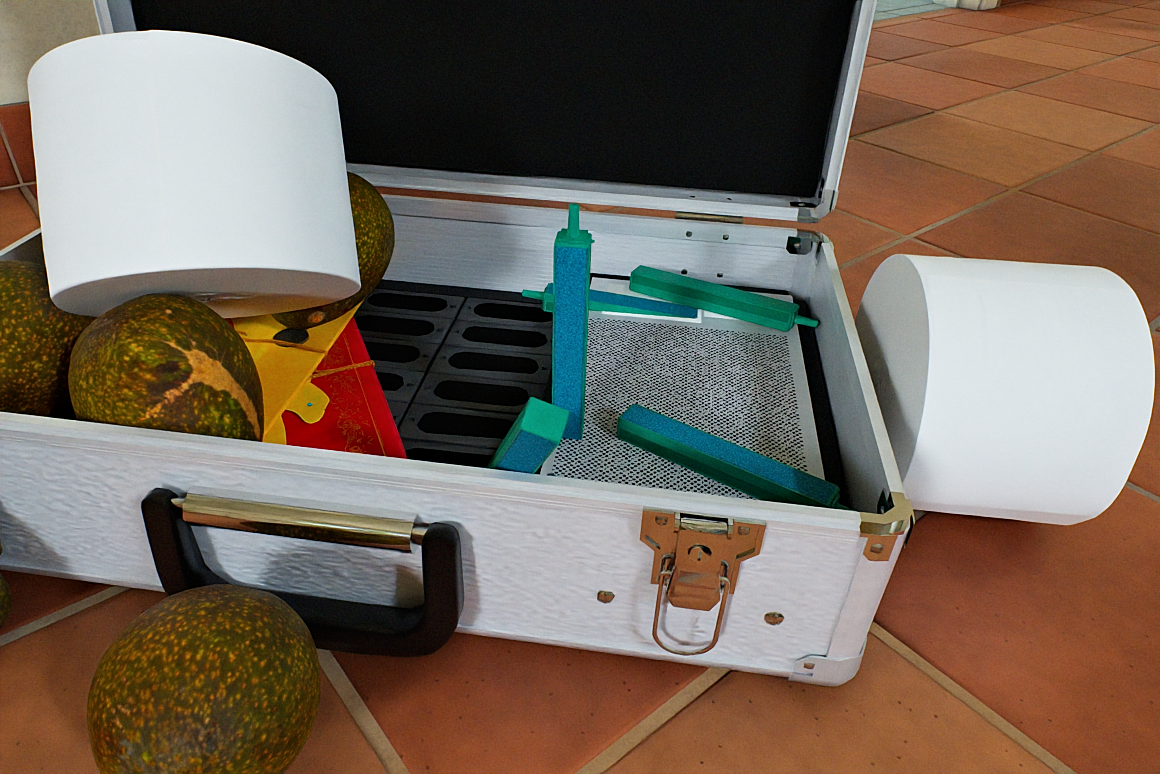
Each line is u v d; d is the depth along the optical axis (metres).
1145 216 0.788
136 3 0.503
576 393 0.356
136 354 0.316
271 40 0.503
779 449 0.370
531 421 0.262
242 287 0.359
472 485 0.293
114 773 0.239
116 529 0.339
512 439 0.271
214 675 0.245
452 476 0.295
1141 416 0.343
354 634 0.328
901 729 0.323
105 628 0.351
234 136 0.324
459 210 0.508
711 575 0.291
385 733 0.316
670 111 0.491
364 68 0.503
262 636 0.259
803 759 0.311
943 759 0.313
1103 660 0.354
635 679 0.339
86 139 0.312
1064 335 0.349
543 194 0.506
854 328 0.391
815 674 0.325
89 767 0.300
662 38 0.471
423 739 0.313
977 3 1.743
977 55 1.373
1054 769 0.313
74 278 0.315
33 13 0.714
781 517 0.284
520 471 0.297
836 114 0.477
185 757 0.237
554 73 0.489
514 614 0.334
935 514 0.428
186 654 0.247
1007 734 0.325
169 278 0.324
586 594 0.321
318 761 0.305
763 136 0.491
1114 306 0.355
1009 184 0.851
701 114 0.489
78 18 0.737
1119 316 0.352
